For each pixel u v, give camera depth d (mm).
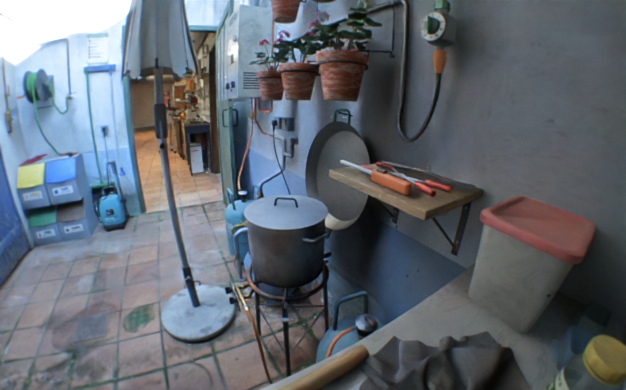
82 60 1723
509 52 426
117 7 1734
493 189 520
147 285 1477
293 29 1179
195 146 3900
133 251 1824
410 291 788
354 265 1044
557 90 363
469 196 497
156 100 909
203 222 2428
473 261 584
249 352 1117
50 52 1510
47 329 927
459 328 341
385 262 877
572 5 291
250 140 1830
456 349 277
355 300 1074
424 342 322
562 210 367
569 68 333
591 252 342
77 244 1781
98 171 2090
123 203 2150
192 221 2432
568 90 345
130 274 1550
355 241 1013
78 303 1180
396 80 711
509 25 408
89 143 2000
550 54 356
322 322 1345
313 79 968
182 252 1159
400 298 832
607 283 313
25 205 1492
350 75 699
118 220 2085
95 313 1148
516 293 316
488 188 531
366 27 765
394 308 864
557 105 370
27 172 1494
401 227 792
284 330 836
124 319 1165
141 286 1457
